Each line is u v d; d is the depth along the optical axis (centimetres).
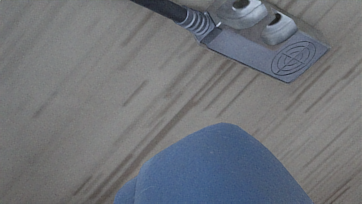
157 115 16.8
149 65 15.5
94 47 14.5
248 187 7.2
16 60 13.9
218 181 7.2
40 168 16.5
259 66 16.2
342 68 18.5
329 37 17.4
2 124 15.0
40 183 16.8
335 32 17.3
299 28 15.9
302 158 20.9
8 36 13.4
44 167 16.5
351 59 18.4
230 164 7.5
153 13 14.5
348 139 21.2
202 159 7.5
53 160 16.4
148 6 13.7
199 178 7.3
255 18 15.2
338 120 20.2
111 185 18.0
